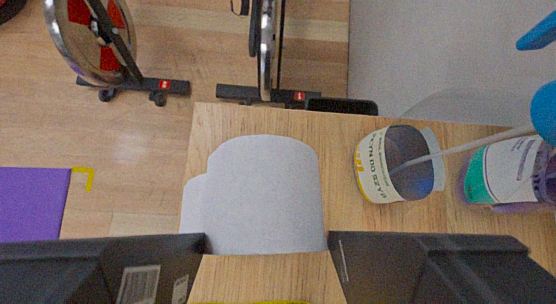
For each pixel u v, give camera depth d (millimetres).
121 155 1217
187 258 113
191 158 319
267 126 330
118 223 1159
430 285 56
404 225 310
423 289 59
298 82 1310
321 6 1396
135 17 1356
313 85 1308
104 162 1209
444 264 55
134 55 1188
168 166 1212
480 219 314
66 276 51
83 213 1164
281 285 294
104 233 1150
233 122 329
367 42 1069
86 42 912
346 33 1369
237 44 1342
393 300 72
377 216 311
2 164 1197
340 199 314
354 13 1311
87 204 1171
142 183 1195
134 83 1215
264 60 813
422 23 657
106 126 1242
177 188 1194
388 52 849
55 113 1248
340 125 332
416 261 61
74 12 852
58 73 1287
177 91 1215
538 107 108
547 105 104
